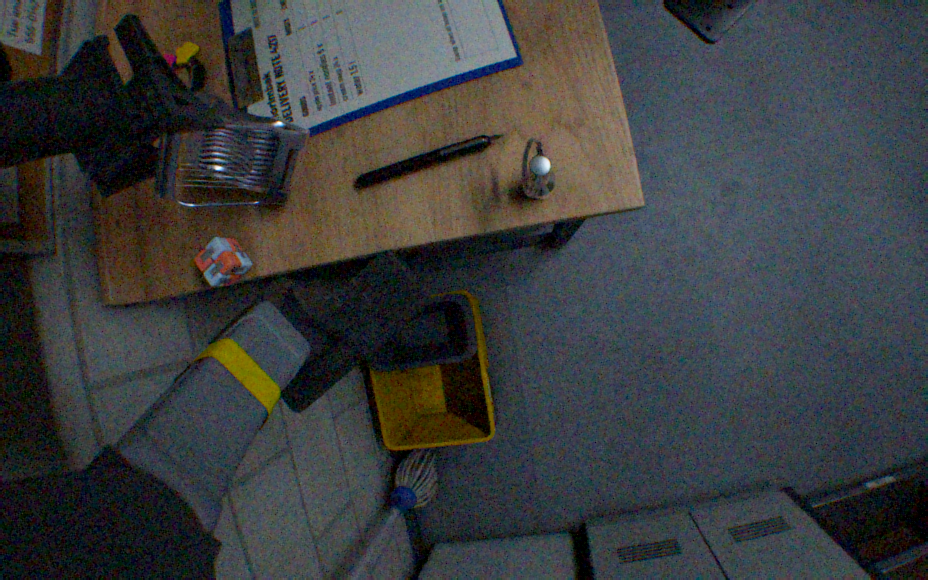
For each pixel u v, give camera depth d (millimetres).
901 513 1078
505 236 1360
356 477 1096
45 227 394
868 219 1186
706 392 1298
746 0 402
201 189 515
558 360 1358
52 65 394
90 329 460
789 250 1236
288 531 776
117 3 488
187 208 520
